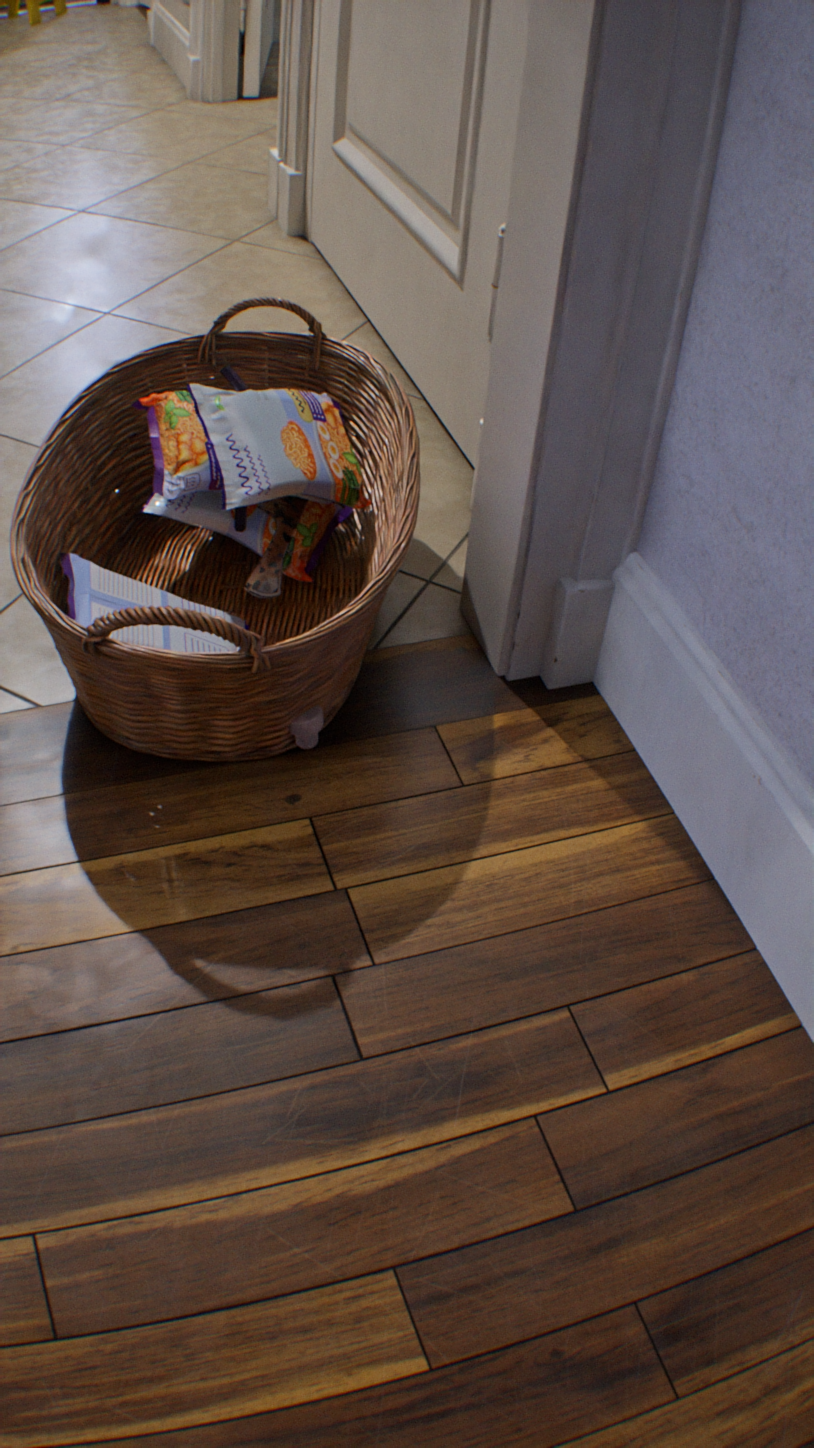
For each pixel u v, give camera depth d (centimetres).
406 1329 62.1
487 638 105.3
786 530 75.1
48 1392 56.6
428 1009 79.0
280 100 171.7
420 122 124.5
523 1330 62.4
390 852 89.0
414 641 107.4
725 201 73.1
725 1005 80.4
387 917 84.6
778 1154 71.6
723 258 75.1
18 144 220.9
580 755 98.0
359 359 113.7
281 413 105.0
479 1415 58.1
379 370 111.8
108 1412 56.2
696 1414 58.0
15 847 86.5
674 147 72.0
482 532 101.9
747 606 81.4
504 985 80.9
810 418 70.1
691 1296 64.1
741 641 83.0
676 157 72.5
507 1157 71.1
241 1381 58.8
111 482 112.4
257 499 101.0
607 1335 62.2
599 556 96.1
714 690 86.1
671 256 77.8
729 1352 61.1
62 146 218.8
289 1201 67.9
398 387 109.2
